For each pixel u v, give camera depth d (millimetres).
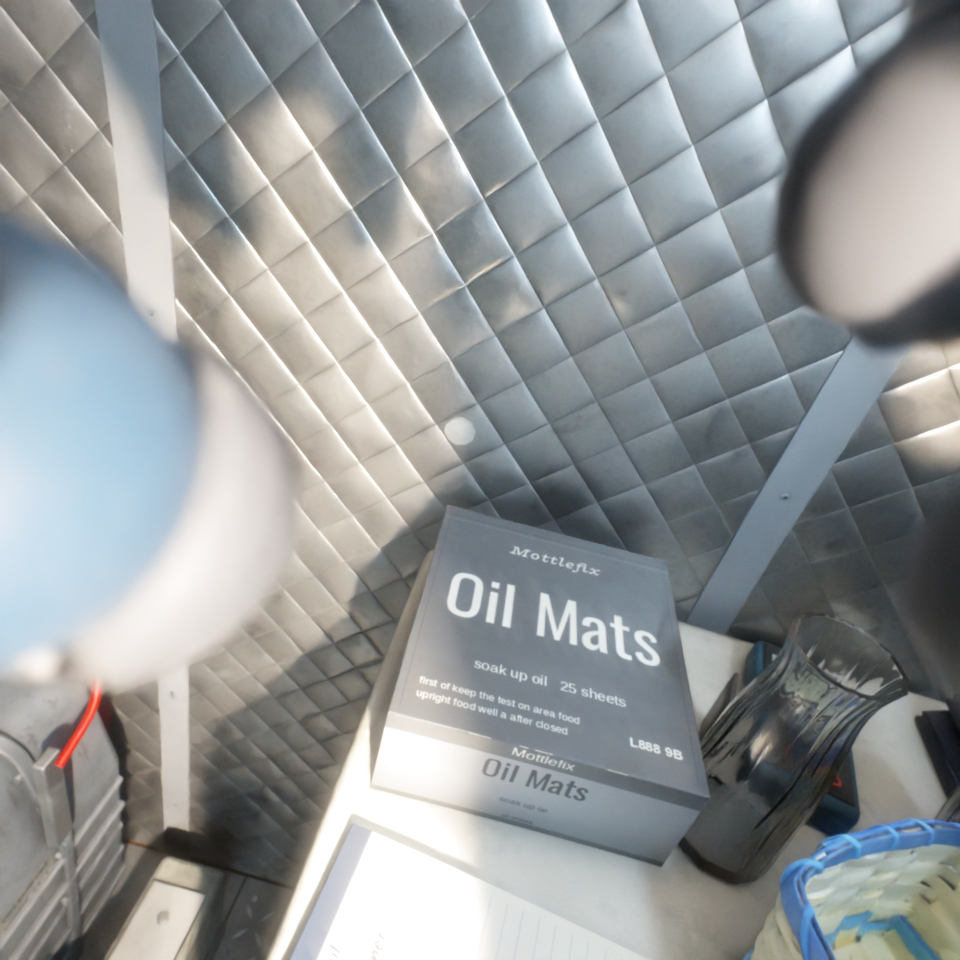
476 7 482
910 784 617
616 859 498
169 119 559
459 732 449
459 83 507
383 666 594
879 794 600
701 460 635
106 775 920
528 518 707
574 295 573
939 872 466
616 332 584
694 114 491
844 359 561
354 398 666
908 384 566
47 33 545
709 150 501
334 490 733
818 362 568
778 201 52
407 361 634
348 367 649
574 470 665
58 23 539
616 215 534
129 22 527
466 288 587
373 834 465
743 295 550
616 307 572
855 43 458
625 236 541
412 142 533
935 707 703
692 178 512
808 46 462
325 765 1014
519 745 449
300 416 690
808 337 559
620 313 574
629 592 599
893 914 481
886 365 559
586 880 481
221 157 567
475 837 487
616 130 504
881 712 679
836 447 603
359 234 579
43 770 742
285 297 622
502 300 586
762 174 504
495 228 556
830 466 613
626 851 497
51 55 552
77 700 852
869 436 594
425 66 505
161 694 986
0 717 787
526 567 596
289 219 583
